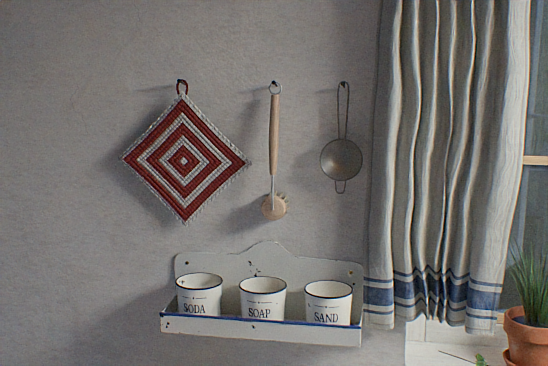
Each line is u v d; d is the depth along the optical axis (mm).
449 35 1198
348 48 1289
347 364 1422
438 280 1322
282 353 1441
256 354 1451
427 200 1288
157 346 1484
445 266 1310
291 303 1408
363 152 1326
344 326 1292
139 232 1434
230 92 1342
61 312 1503
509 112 1198
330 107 1318
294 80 1318
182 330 1349
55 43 1376
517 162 1225
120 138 1398
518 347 1367
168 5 1326
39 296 1504
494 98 1224
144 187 1412
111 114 1390
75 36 1367
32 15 1371
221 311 1437
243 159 1345
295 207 1370
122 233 1441
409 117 1252
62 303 1498
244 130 1353
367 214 1303
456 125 1247
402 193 1286
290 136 1342
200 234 1414
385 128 1243
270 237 1392
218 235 1409
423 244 1318
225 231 1405
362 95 1303
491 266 1269
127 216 1431
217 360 1469
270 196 1339
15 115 1422
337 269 1377
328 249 1378
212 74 1341
